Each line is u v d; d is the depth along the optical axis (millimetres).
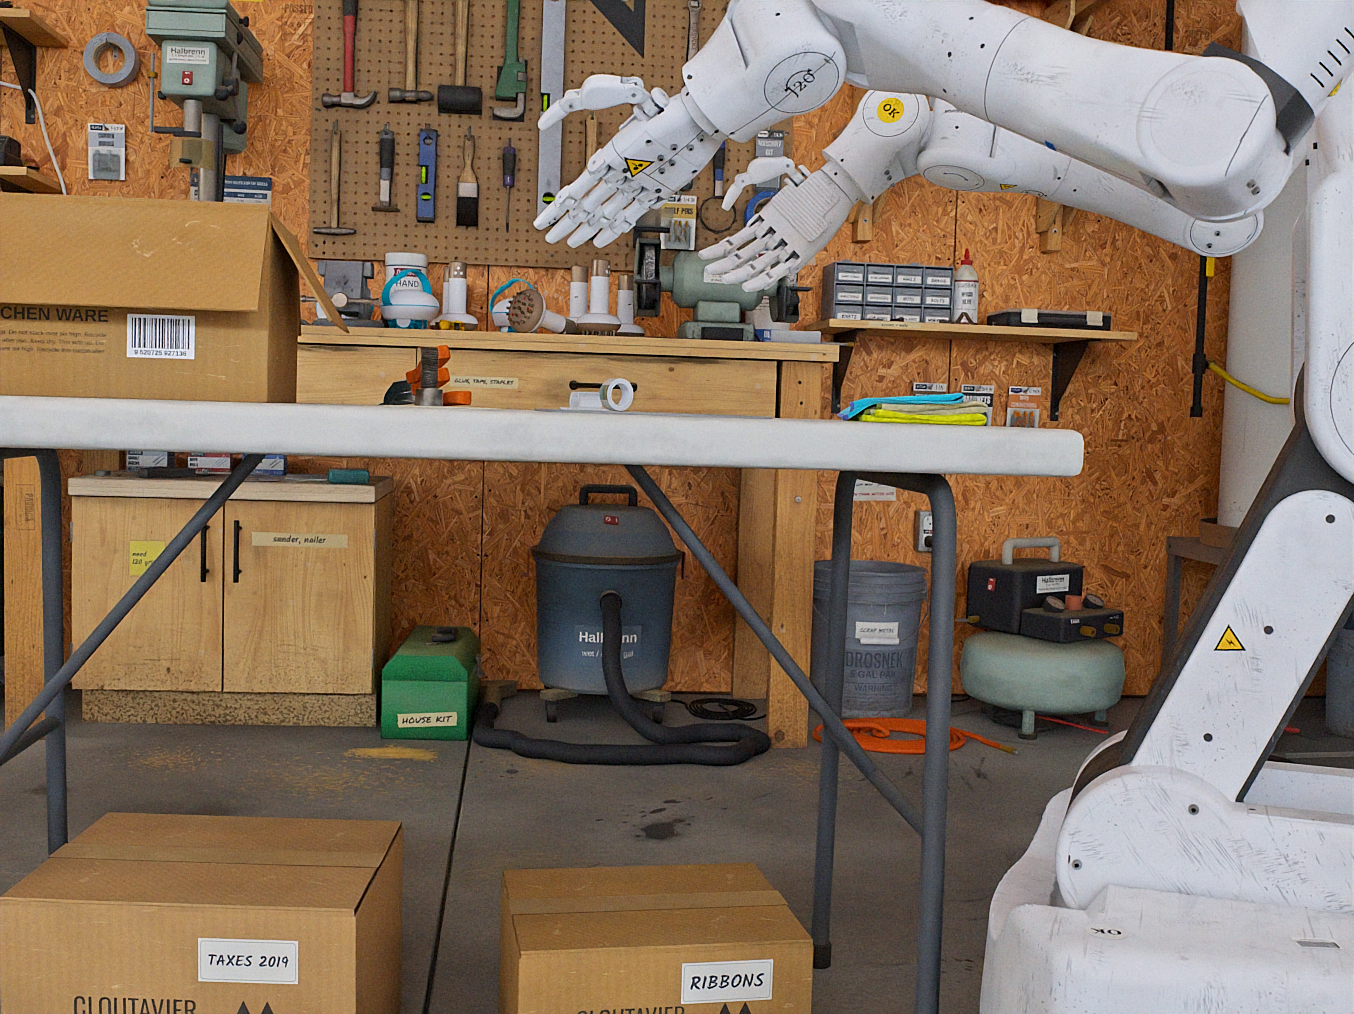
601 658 3259
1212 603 1127
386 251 3500
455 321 3048
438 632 3333
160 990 1381
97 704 3123
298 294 1649
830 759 1844
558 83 3479
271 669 3081
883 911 2102
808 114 3611
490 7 3483
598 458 1256
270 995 1386
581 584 3247
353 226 3487
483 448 1242
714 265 1497
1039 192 1492
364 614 3094
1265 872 1079
